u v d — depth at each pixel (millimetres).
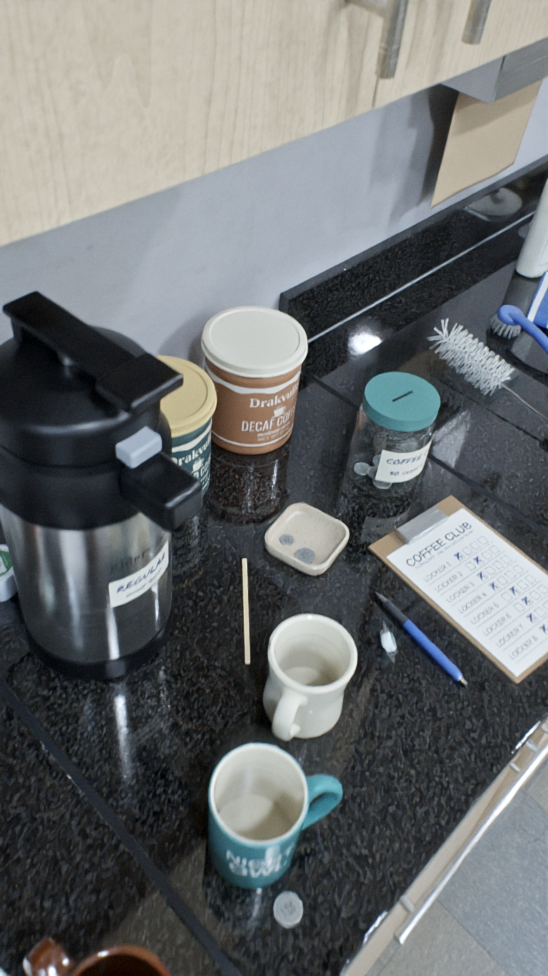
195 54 416
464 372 1190
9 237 395
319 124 512
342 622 898
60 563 684
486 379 1187
